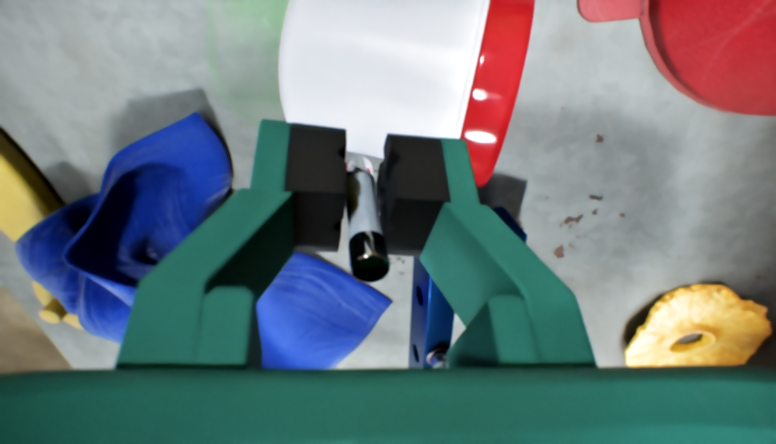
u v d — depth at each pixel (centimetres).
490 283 7.0
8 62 22.0
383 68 13.6
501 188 22.9
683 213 22.6
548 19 18.1
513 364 5.7
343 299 28.8
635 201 22.5
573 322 6.3
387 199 7.8
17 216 26.0
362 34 13.5
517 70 12.9
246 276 6.7
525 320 6.1
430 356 24.6
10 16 20.7
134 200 23.3
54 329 34.5
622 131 20.5
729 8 14.7
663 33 16.6
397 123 14.5
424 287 22.6
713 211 22.3
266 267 7.3
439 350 24.5
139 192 23.4
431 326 23.4
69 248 20.8
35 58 21.7
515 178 22.5
